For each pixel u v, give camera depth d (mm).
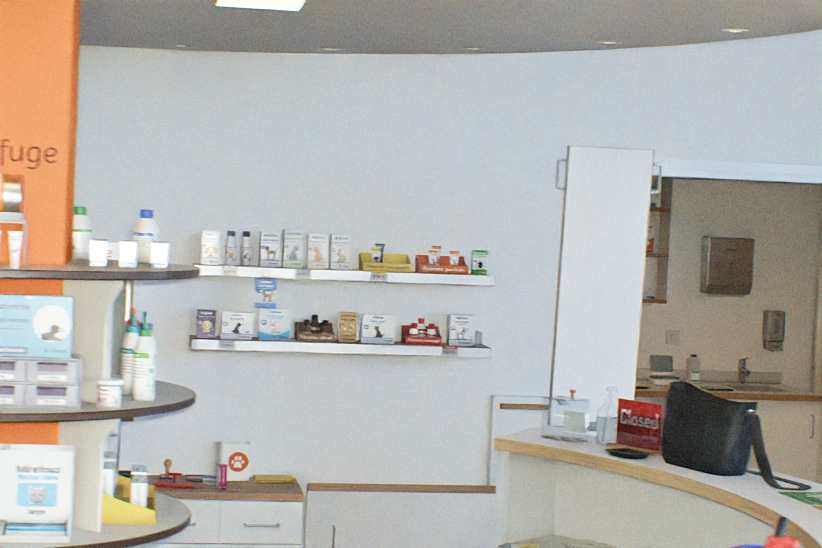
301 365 6868
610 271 5915
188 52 6743
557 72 6979
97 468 3862
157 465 6796
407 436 6948
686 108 7070
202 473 6825
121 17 5379
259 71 6790
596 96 7009
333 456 6904
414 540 6881
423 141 6905
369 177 6877
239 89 6781
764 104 7122
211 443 6825
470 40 5622
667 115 7059
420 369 6944
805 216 10268
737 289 10103
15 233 3666
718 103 7091
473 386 6982
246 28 5546
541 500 5795
